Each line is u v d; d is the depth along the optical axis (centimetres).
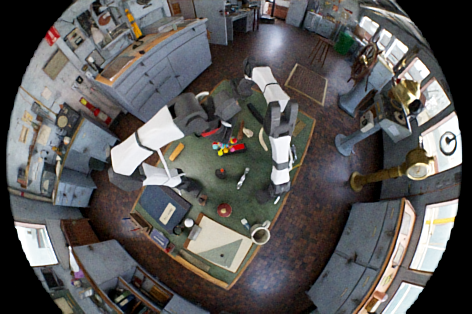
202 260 54.9
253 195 63.8
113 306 32.5
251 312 100.4
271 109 33.0
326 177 148.9
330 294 69.2
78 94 83.8
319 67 214.3
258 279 117.5
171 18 113.2
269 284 114.4
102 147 140.1
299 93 187.5
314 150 159.5
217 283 50.9
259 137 71.6
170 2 134.2
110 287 57.7
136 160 24.4
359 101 148.5
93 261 60.2
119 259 95.9
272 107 32.6
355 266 69.1
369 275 45.7
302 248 126.2
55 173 69.0
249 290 112.9
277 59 216.3
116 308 32.8
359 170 149.0
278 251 127.2
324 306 61.2
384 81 80.8
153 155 163.3
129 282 97.7
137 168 30.4
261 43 238.8
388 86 132.6
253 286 114.6
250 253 55.7
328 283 84.4
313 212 137.9
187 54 144.5
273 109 32.9
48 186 55.0
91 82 93.3
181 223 60.5
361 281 49.1
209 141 72.2
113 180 21.0
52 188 63.1
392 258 36.2
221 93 26.9
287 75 200.5
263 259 125.3
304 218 136.6
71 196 95.8
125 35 93.0
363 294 35.5
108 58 97.2
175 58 132.5
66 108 64.4
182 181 51.5
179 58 138.1
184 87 184.8
